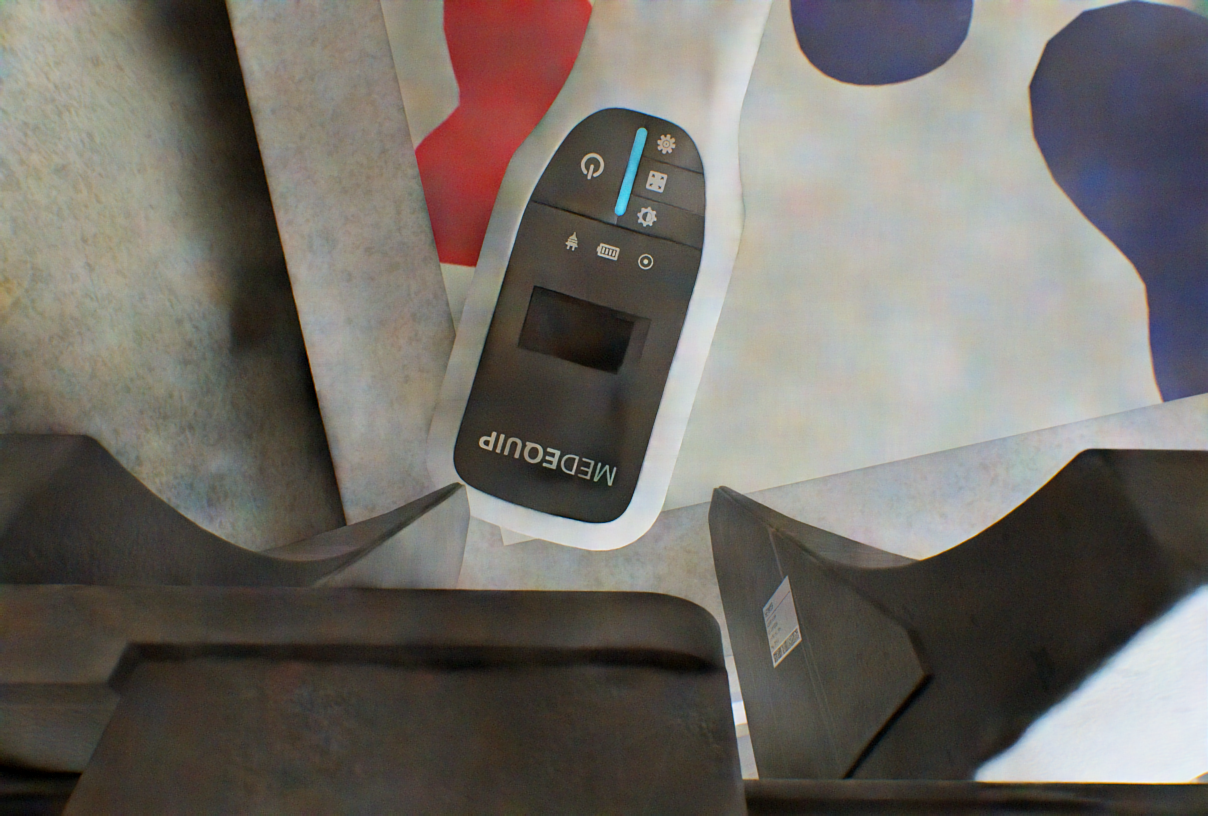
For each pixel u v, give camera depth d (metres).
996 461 0.228
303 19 0.230
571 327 0.174
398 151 0.230
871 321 0.226
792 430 0.228
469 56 0.227
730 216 0.174
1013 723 0.053
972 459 0.229
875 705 0.074
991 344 0.226
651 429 0.172
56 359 0.170
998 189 0.224
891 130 0.225
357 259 0.231
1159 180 0.223
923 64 0.224
